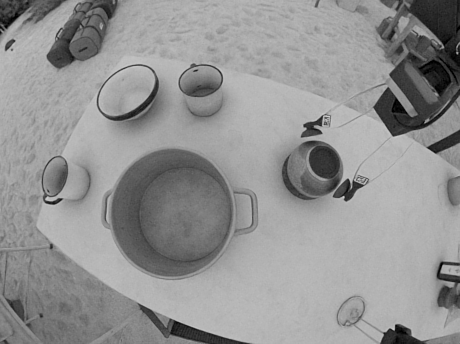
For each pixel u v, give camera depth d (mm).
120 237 244
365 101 1287
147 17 1726
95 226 330
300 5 1772
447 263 238
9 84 1654
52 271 912
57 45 1300
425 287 252
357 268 293
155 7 1806
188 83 377
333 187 272
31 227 1008
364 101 1287
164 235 322
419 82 89
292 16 1663
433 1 62
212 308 283
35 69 1645
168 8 1770
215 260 222
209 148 376
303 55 1439
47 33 2017
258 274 302
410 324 224
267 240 320
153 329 831
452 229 288
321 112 400
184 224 328
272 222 330
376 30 1695
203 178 354
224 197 342
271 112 400
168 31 1589
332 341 245
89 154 380
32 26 2427
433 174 344
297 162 287
